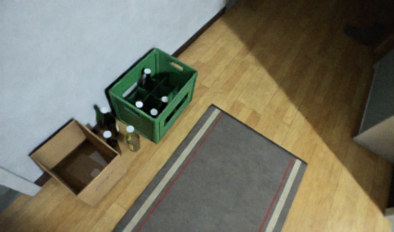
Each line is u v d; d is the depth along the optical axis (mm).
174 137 1273
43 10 621
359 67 1820
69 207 1023
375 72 1730
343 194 1257
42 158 921
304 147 1369
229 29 1803
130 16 942
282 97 1537
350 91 1668
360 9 2270
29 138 837
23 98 721
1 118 694
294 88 1595
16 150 815
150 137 1210
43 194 1033
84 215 1017
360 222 1192
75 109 972
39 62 699
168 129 1268
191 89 1271
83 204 1038
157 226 1036
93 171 1080
